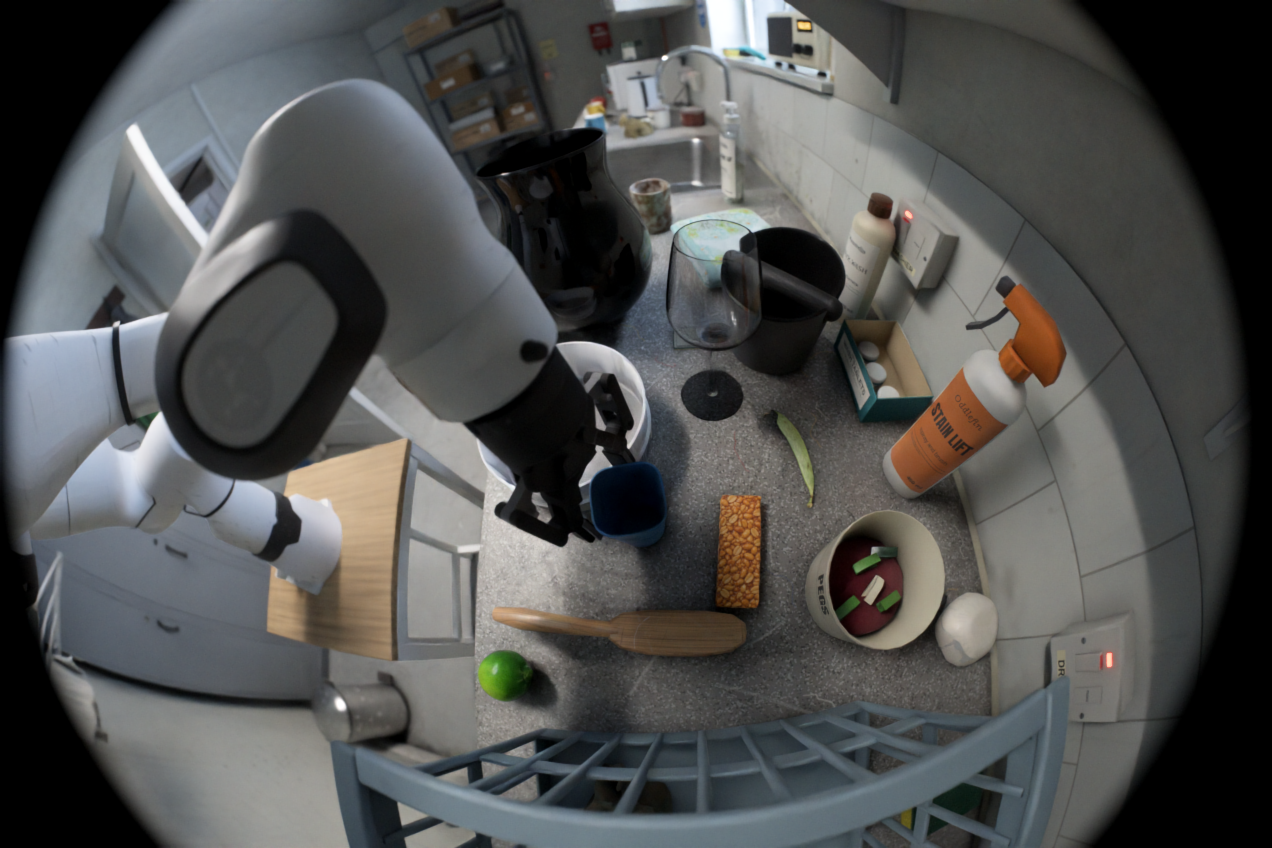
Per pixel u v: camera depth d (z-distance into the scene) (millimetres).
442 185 111
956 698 205
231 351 67
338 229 89
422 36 1411
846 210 477
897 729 138
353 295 96
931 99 186
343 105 66
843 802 68
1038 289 160
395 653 389
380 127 81
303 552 409
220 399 68
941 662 235
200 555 650
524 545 396
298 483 575
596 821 82
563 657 326
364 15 964
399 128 87
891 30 154
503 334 153
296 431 94
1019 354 148
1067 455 152
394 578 447
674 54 567
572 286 400
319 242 80
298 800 294
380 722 849
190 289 53
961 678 215
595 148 304
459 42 1743
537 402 187
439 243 119
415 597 1283
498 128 2427
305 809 276
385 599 424
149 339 74
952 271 280
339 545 477
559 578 370
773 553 343
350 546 478
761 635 305
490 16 1403
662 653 285
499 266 146
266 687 732
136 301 452
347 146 75
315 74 1071
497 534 408
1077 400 136
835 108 371
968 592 236
